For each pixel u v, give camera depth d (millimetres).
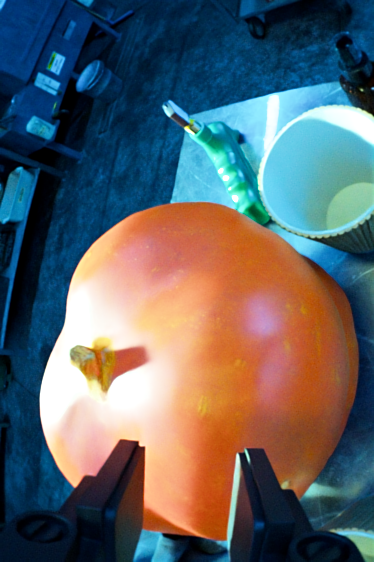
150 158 1946
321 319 161
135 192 1975
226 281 175
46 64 2181
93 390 200
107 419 191
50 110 2269
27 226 2973
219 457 142
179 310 176
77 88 2315
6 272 2500
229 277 177
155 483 163
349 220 310
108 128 2343
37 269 2657
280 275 173
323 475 279
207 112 469
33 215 2926
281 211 260
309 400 145
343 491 262
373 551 223
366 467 256
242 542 60
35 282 2641
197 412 148
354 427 273
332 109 225
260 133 402
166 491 159
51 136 2197
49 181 2839
